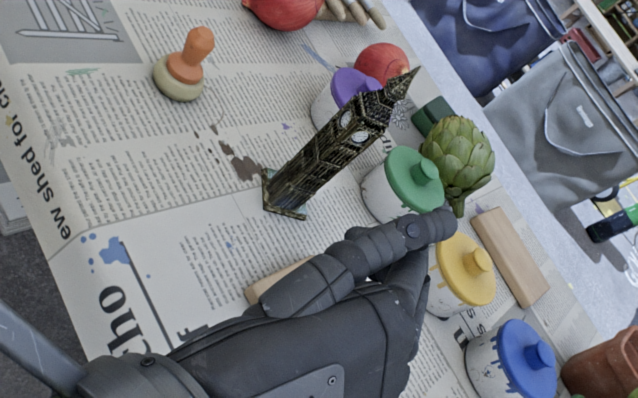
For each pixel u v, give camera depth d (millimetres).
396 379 174
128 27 435
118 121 379
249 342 145
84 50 393
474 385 476
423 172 486
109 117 376
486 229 619
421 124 663
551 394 460
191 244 365
